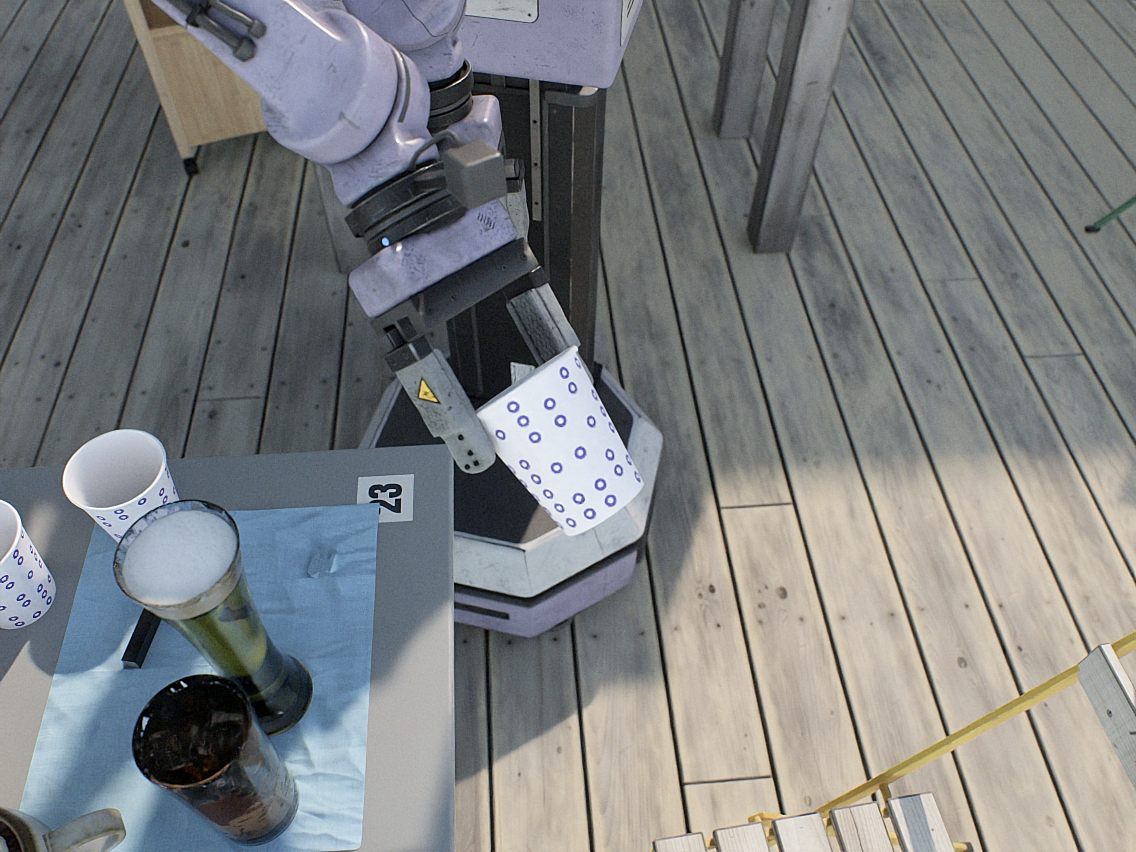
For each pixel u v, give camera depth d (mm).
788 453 1772
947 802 1366
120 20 2795
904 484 1730
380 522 796
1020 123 2483
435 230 508
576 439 516
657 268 2097
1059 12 2881
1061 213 2242
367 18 570
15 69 2620
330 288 2049
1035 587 1593
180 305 2013
